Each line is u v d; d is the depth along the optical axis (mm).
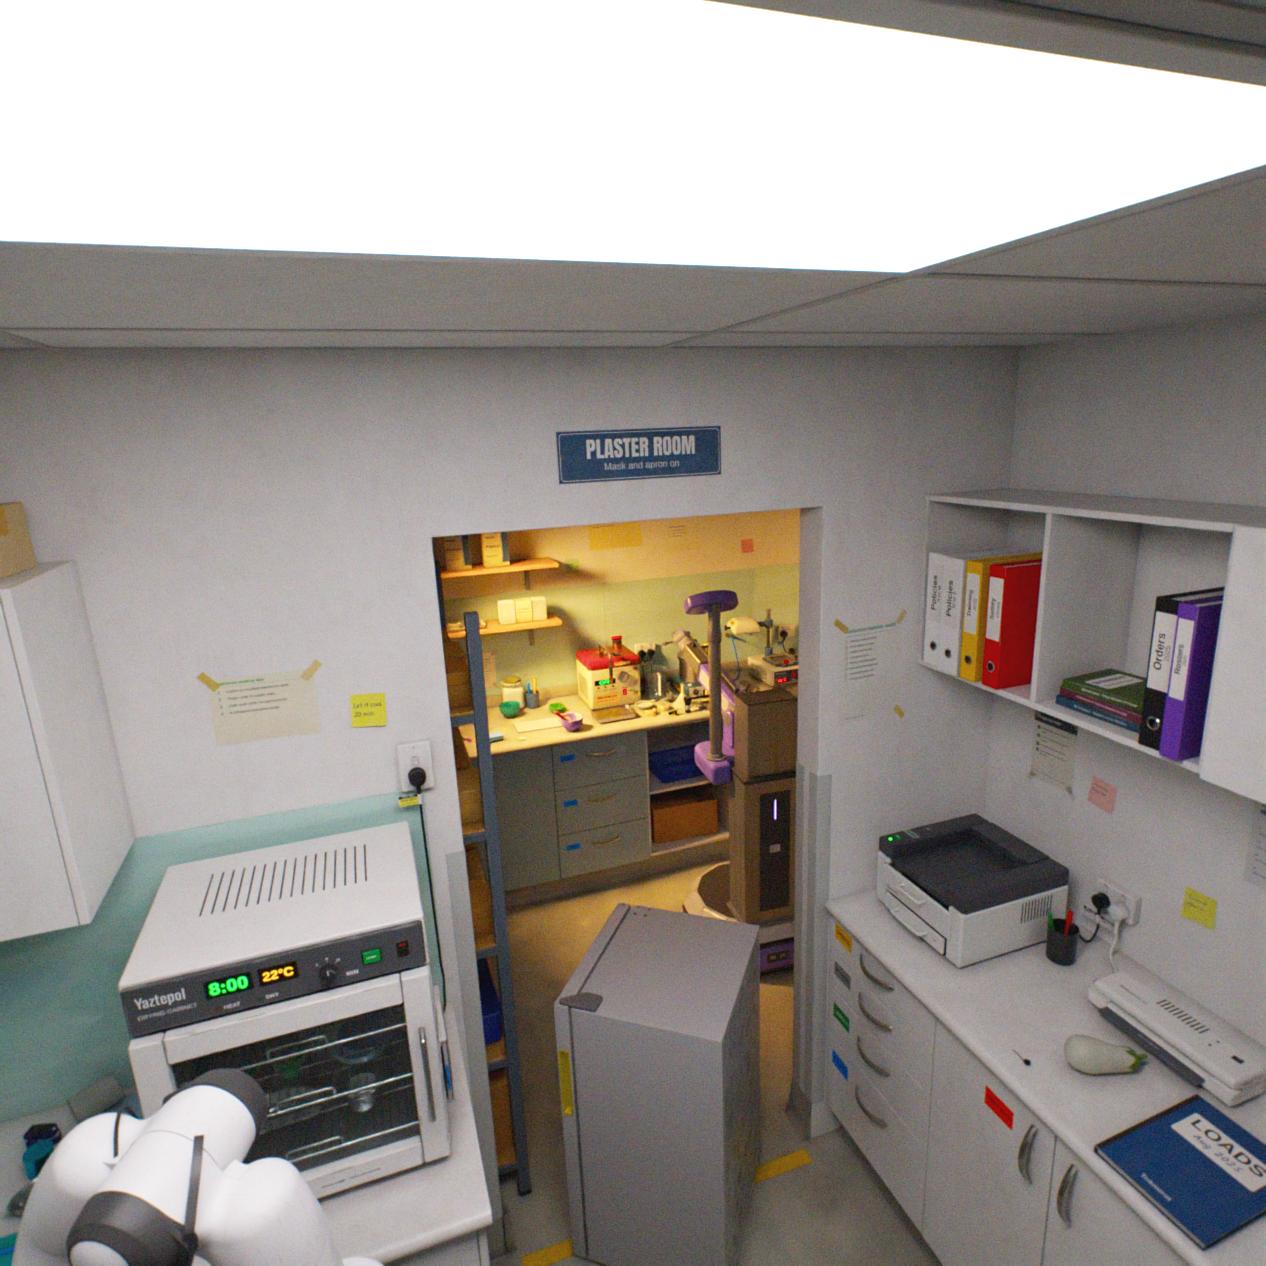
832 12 352
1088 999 1962
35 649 1310
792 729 3175
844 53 396
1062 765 2241
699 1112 1985
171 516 1587
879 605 2239
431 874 1942
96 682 1574
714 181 595
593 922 3809
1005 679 2027
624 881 4142
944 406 2168
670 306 1238
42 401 1474
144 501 1566
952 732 2440
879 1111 2292
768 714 3130
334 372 1632
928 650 2265
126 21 341
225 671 1685
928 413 2155
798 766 2394
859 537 2165
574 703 4232
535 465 1817
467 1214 1480
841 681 2250
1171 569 1863
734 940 2284
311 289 987
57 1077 1742
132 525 1567
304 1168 1528
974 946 2077
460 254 803
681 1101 1996
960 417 2194
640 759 3950
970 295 1241
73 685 1454
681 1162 2045
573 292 1079
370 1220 1476
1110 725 1771
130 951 1737
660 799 4490
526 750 3710
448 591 4030
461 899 1988
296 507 1663
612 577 4322
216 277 895
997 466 2275
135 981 1325
